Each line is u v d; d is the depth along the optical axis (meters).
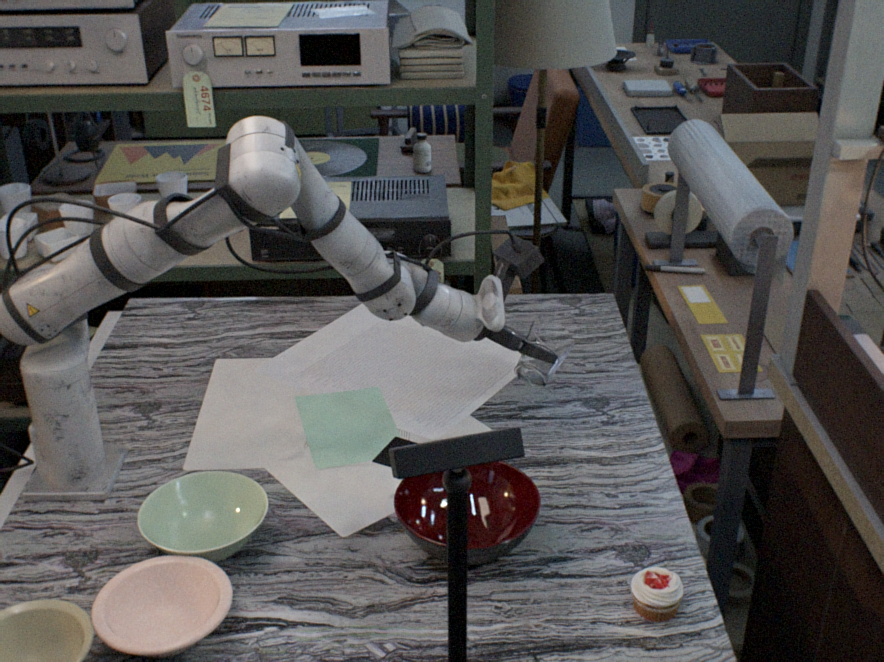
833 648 1.596
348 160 2.841
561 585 1.392
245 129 1.270
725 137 2.711
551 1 2.541
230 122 5.460
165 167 2.806
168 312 2.094
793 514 1.755
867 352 1.486
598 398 1.796
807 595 1.699
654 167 3.000
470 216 2.487
